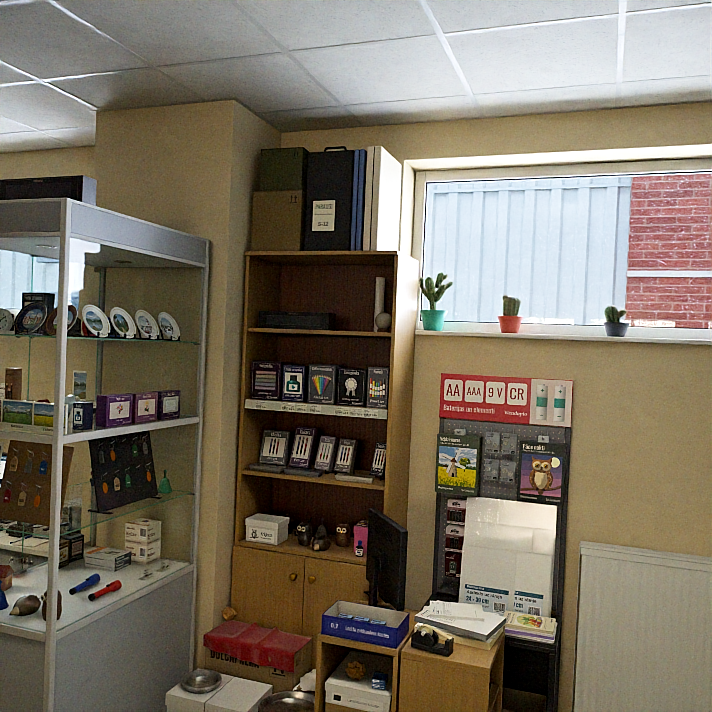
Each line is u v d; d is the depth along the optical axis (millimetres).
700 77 2710
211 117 3220
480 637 2550
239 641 3048
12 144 4114
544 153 3204
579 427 3144
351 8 2281
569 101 3031
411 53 2613
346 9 2289
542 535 3060
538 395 3130
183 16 2389
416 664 2497
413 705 2501
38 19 2460
